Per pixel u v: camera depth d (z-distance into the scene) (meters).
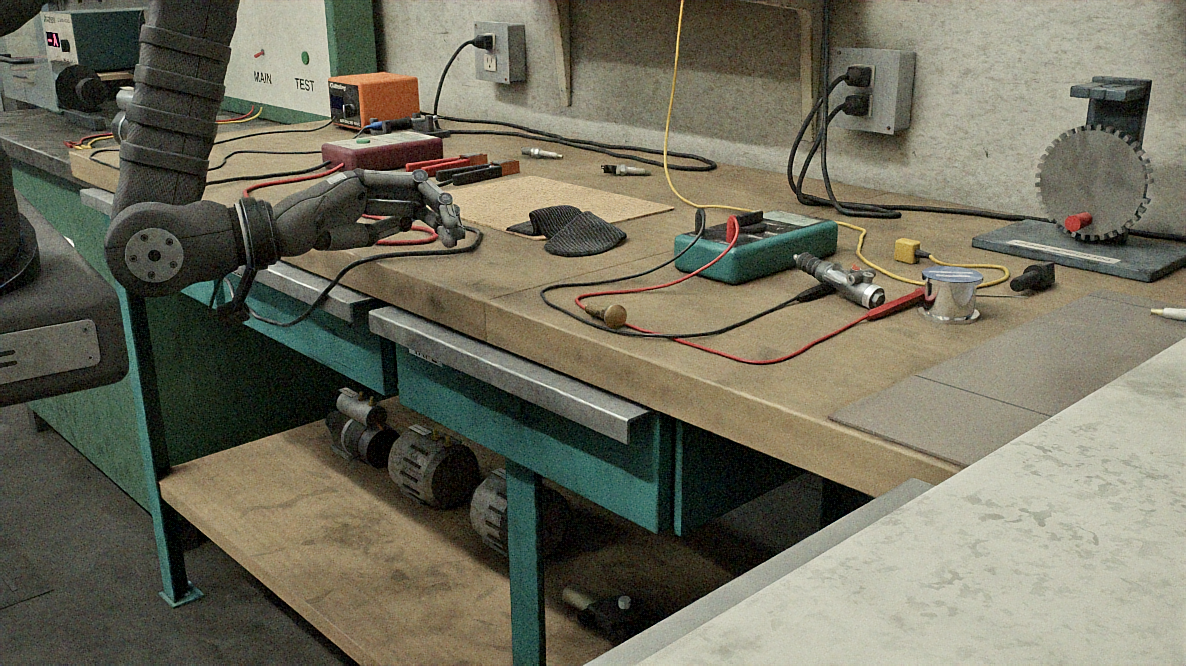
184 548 2.381
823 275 1.087
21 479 2.718
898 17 1.496
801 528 1.846
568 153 1.855
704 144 1.806
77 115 2.566
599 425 0.970
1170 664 0.279
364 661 1.607
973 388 0.861
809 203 1.470
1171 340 0.961
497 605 1.706
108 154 1.880
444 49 2.267
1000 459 0.389
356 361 1.344
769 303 1.078
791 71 1.646
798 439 0.832
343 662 2.014
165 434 2.277
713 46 1.744
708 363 0.925
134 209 0.932
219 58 0.981
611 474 1.028
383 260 1.235
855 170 1.604
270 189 1.600
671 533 1.909
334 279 1.264
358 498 2.039
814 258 1.103
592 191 1.554
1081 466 0.384
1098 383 0.869
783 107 1.672
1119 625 0.295
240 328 2.334
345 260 1.281
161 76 0.966
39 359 0.789
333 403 2.539
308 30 2.391
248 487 2.084
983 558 0.327
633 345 0.968
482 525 1.826
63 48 3.069
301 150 1.902
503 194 1.540
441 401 1.220
